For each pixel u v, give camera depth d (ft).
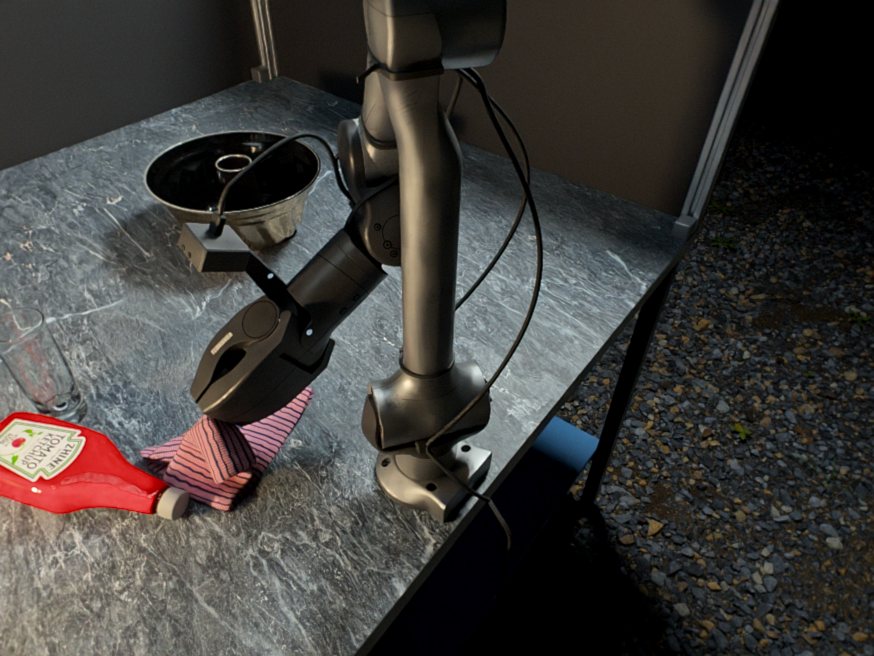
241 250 1.756
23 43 3.511
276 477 2.209
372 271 1.988
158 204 3.478
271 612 1.869
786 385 6.319
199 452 2.172
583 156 3.677
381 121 1.754
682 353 6.590
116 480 2.049
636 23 3.129
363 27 4.141
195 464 2.169
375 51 1.267
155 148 3.946
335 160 1.922
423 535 2.061
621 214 3.543
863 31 14.362
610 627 4.508
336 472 2.230
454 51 1.239
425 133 1.356
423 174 1.424
